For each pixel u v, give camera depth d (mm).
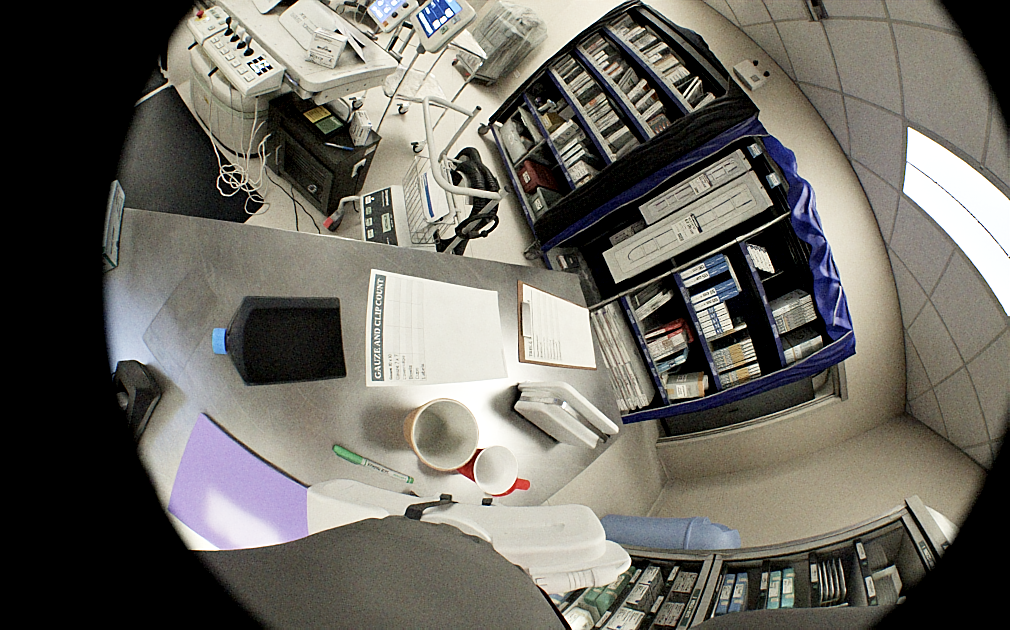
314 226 850
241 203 504
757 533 939
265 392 158
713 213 1394
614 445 1947
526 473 427
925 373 589
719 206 1369
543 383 458
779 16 806
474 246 1719
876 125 650
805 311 1094
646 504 1869
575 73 1761
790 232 1415
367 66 545
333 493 74
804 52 879
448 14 418
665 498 2008
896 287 985
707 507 1570
